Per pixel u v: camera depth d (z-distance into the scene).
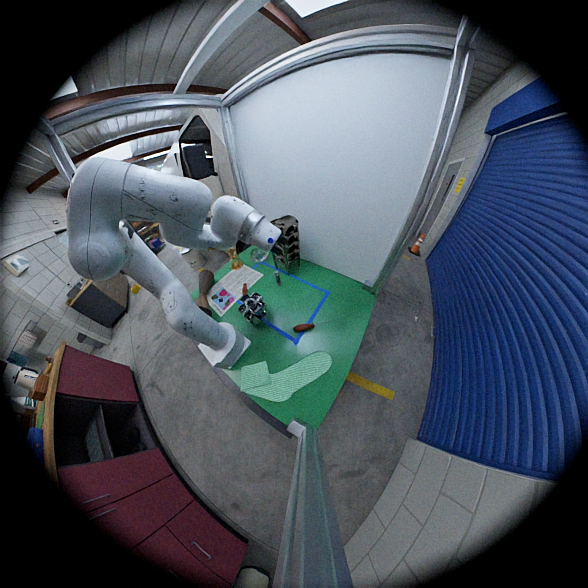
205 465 0.370
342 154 0.265
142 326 1.103
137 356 0.829
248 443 0.570
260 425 0.678
